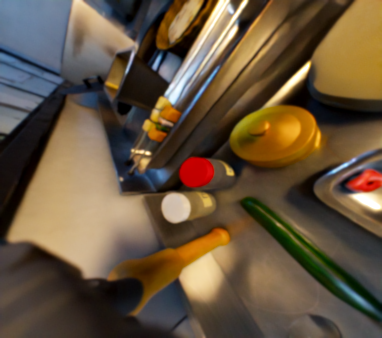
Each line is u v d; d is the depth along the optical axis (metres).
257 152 0.190
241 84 0.255
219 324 0.187
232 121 0.293
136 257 0.233
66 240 0.206
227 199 0.285
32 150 0.287
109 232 0.247
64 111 0.615
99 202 0.292
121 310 0.069
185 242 0.278
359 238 0.158
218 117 0.280
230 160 0.297
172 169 0.358
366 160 0.141
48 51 1.291
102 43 0.885
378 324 0.140
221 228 0.274
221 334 0.178
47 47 1.271
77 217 0.243
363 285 0.151
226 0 0.222
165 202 0.267
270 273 0.211
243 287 0.233
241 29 0.278
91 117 0.713
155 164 0.348
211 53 0.227
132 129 0.637
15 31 1.137
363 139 0.170
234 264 0.251
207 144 0.320
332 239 0.173
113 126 0.697
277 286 0.202
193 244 0.210
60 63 1.383
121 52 0.399
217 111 0.285
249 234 0.243
